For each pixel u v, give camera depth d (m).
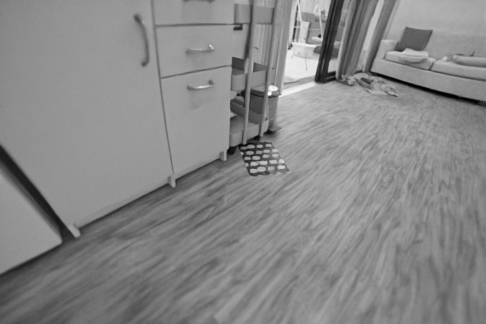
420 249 0.774
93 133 0.594
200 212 0.875
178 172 1.015
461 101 2.682
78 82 0.506
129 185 0.775
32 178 0.523
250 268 0.697
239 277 0.668
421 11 3.139
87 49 0.487
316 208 0.934
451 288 0.656
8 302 0.542
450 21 2.970
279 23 0.949
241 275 0.674
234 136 1.117
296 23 4.737
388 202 0.984
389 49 3.147
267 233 0.816
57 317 0.521
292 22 4.827
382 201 0.988
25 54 0.415
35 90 0.451
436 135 1.672
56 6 0.415
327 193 1.014
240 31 1.359
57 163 0.553
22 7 0.387
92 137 0.597
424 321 0.574
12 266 0.570
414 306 0.605
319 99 2.072
